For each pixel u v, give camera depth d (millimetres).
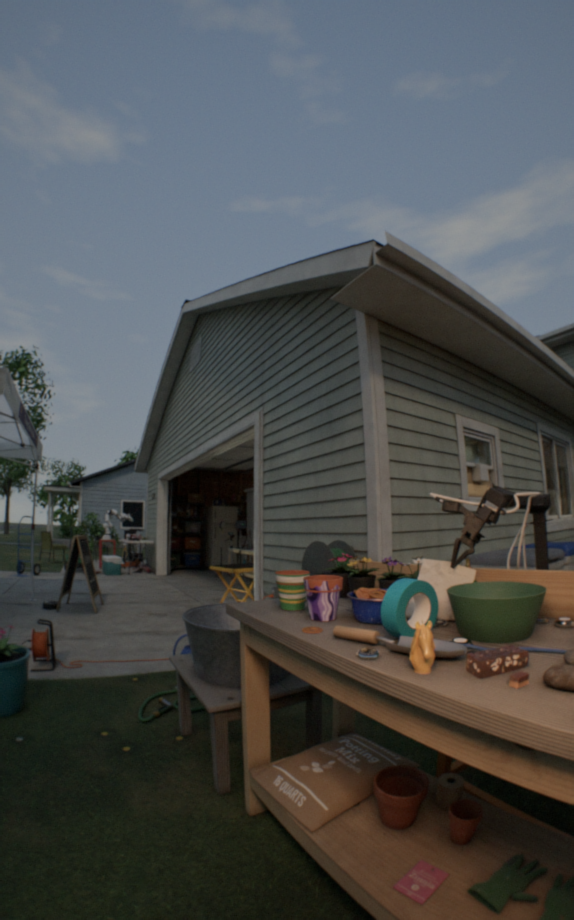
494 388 3267
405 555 2282
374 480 2218
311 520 2800
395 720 566
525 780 346
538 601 632
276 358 3483
